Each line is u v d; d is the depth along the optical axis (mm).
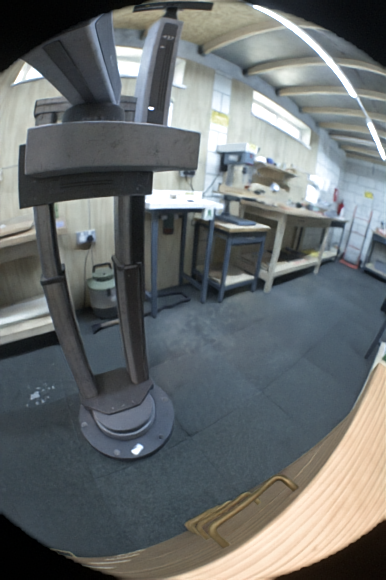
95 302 1494
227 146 1612
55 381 1004
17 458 524
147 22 548
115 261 677
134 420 777
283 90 1592
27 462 534
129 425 751
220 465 733
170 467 711
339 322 1817
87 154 285
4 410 717
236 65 1277
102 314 1545
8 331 973
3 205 947
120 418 773
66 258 1424
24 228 821
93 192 468
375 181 2970
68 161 273
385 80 432
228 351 1416
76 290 1583
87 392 792
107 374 957
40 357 1130
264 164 1947
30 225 846
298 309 1982
